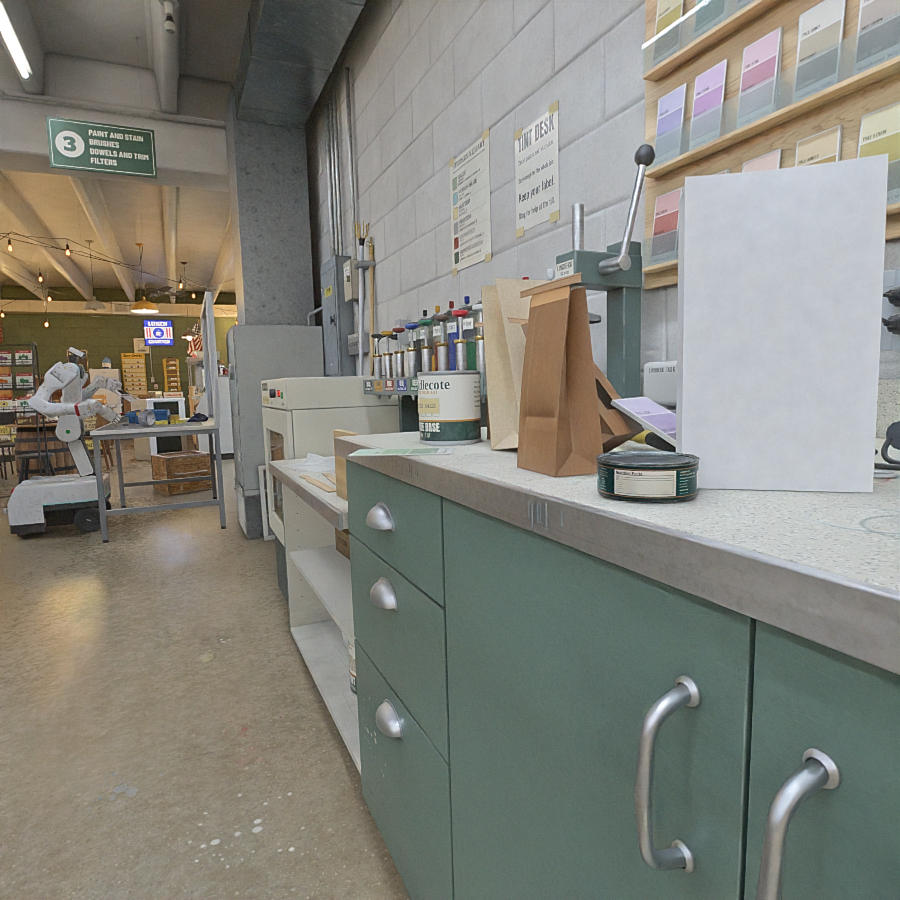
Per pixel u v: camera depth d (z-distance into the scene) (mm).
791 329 491
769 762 349
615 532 432
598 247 1458
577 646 518
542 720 580
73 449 4271
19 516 4003
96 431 3807
